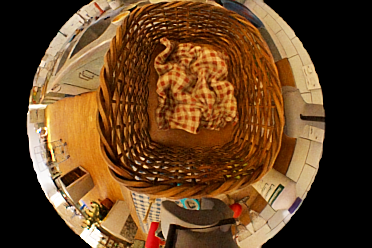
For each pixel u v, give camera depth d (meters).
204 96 0.160
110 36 0.198
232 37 0.133
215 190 0.087
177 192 0.088
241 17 0.060
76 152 1.243
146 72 0.185
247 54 0.119
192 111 0.156
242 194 0.232
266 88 0.100
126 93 0.130
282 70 0.150
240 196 0.233
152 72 0.202
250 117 0.147
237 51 0.145
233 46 0.148
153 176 0.116
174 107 0.196
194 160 0.157
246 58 0.128
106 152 0.090
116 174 0.091
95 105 1.137
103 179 1.250
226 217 0.055
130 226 0.755
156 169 0.129
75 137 1.210
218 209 0.078
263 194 0.125
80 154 1.237
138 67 0.153
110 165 0.085
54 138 1.318
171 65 0.162
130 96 0.139
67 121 1.197
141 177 0.109
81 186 0.876
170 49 0.143
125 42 0.094
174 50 0.181
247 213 0.220
